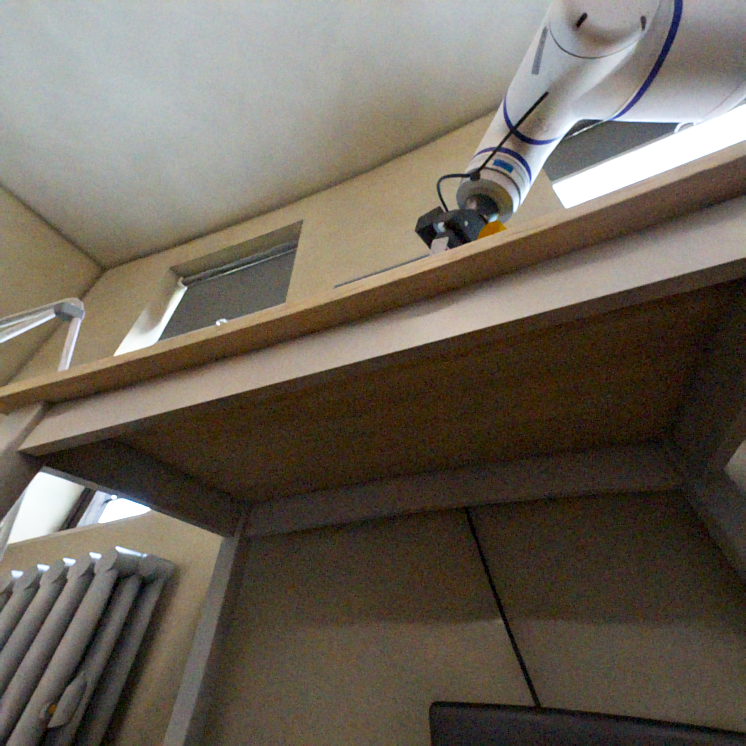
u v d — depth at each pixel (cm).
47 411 57.0
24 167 214.4
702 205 35.5
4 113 197.5
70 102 192.1
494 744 34.2
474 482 73.7
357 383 54.7
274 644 78.5
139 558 87.2
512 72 180.4
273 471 77.4
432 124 193.3
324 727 68.3
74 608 81.7
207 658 73.1
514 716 34.7
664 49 44.7
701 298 43.4
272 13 166.6
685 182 33.9
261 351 48.0
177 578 95.9
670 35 44.3
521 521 74.5
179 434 65.2
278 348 47.0
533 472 71.1
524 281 38.2
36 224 230.7
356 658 71.7
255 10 166.2
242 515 88.1
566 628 63.9
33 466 54.4
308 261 172.4
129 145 203.3
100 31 173.8
